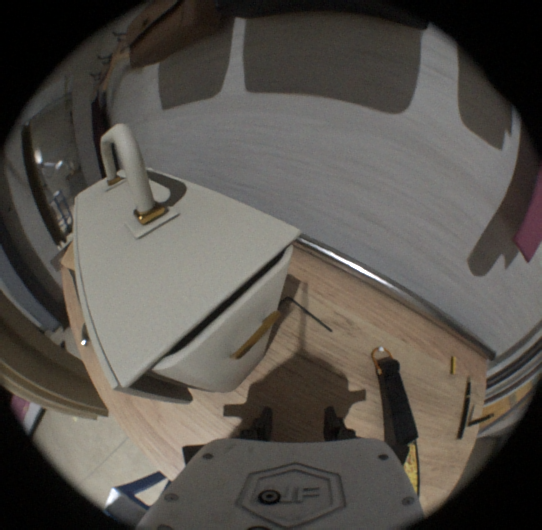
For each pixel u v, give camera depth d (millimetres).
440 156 123
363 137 173
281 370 178
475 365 147
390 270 264
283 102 193
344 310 233
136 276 53
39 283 537
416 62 53
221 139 292
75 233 70
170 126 331
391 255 249
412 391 149
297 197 290
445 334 201
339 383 167
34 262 517
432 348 187
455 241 164
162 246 64
